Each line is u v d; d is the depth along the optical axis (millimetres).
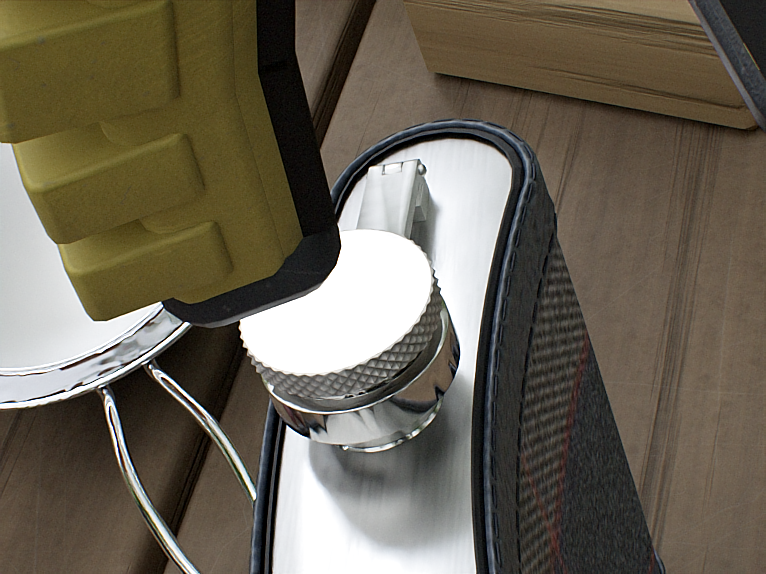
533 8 368
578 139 375
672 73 359
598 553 245
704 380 321
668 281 340
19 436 361
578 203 362
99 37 109
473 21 381
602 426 250
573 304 239
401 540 191
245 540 326
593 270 348
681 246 346
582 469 240
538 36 373
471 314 211
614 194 361
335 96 422
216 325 140
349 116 402
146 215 125
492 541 186
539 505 217
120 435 312
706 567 293
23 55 108
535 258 223
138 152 119
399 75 408
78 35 108
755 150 358
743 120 358
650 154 366
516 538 197
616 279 344
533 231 222
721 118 360
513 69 385
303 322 194
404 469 197
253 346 194
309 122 127
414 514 193
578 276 348
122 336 339
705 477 306
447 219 223
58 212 121
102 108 114
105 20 108
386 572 188
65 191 120
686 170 360
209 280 134
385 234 200
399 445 200
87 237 129
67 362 338
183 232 129
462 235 221
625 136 372
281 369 190
